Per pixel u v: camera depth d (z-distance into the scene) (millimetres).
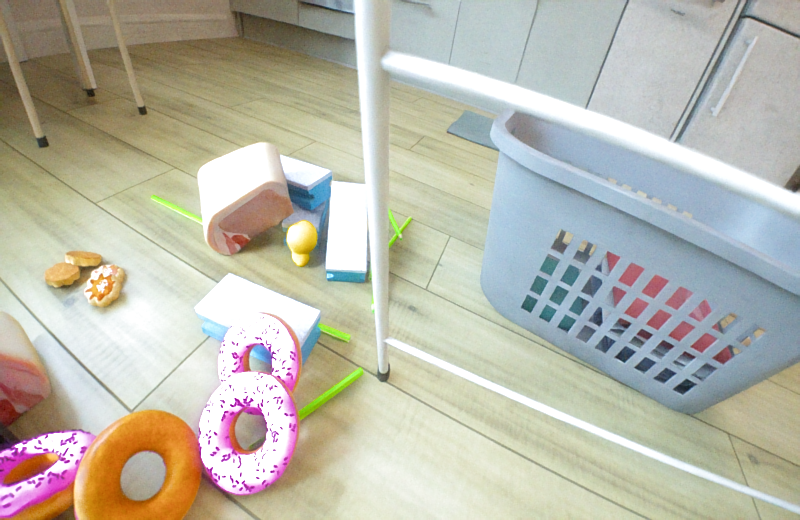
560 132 648
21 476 228
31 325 361
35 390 296
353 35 1807
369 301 521
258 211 502
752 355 356
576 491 356
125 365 358
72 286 419
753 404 505
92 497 213
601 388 477
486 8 1488
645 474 383
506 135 399
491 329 527
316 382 399
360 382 411
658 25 1240
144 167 686
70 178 603
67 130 750
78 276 428
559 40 1429
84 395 321
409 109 1462
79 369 340
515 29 1482
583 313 460
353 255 517
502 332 527
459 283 600
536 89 1566
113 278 421
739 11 1095
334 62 1996
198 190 659
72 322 380
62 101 879
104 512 213
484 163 1117
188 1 1758
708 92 1243
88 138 738
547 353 511
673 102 1340
